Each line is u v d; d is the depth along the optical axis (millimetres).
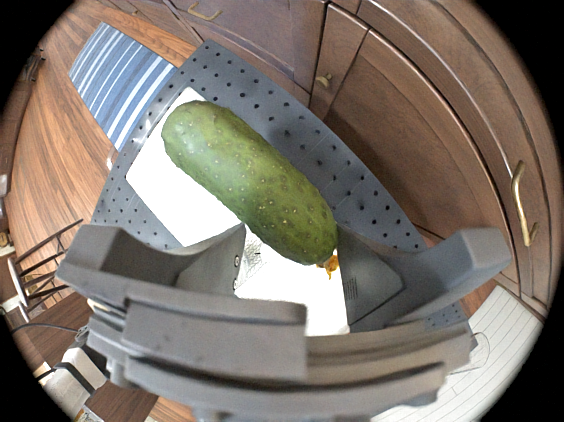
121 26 818
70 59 891
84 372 128
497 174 135
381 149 423
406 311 51
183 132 97
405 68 155
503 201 146
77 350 143
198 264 76
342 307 261
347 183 235
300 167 237
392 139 340
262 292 268
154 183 255
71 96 963
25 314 554
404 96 207
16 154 1222
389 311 62
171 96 234
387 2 94
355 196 237
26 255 566
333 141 228
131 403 445
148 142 246
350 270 109
